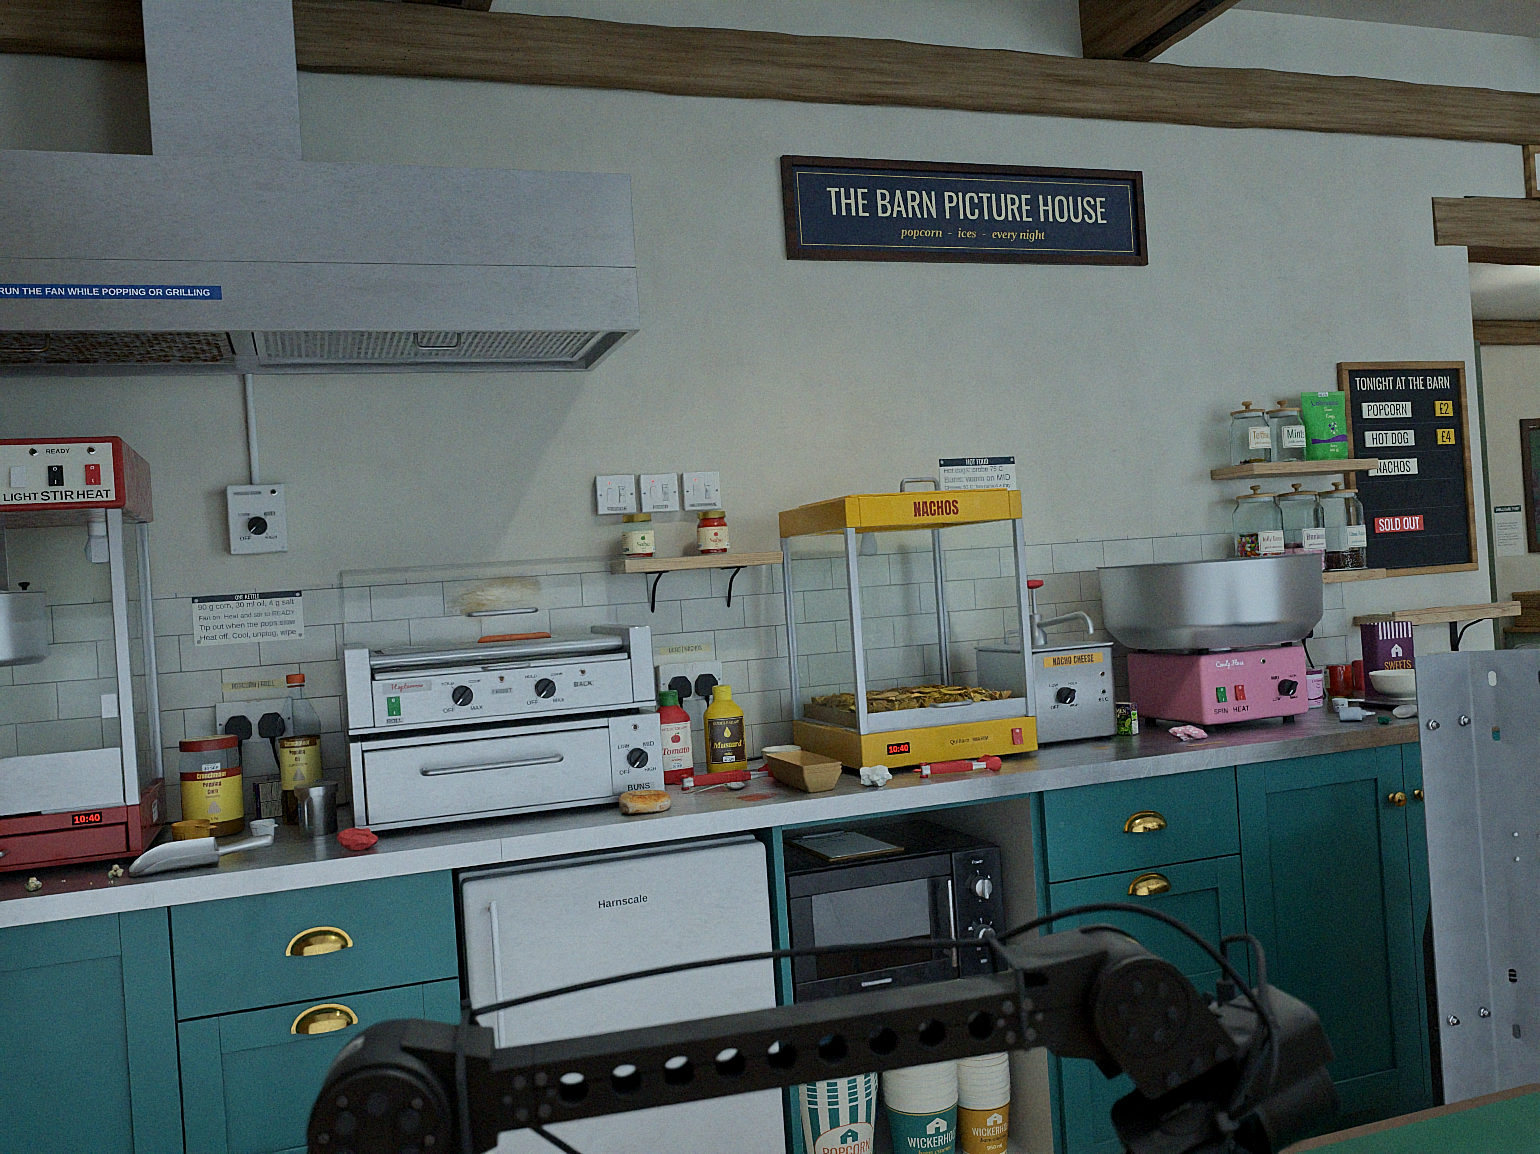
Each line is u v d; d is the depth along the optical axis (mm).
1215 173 3523
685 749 2724
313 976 2153
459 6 2841
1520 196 3874
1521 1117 1315
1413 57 3755
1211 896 2735
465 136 2879
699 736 3012
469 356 2796
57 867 2237
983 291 3286
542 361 2902
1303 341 3605
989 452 3281
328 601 2756
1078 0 3396
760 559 2919
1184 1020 702
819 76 3083
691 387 3033
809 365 3130
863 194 3175
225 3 2444
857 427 3166
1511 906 2013
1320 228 3633
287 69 2477
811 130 3146
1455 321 3782
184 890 2070
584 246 2491
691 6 3055
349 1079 628
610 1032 699
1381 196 3705
